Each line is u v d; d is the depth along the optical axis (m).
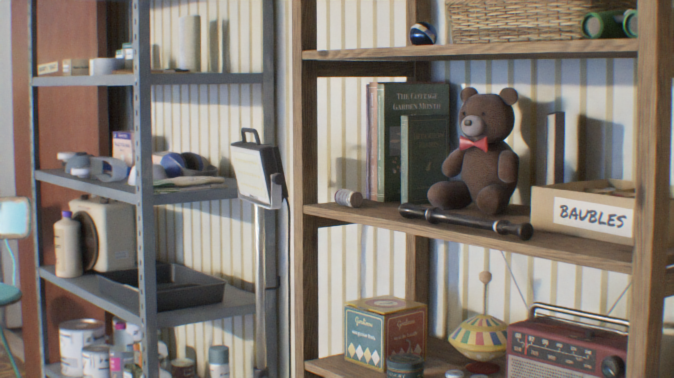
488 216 1.780
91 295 2.816
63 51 3.642
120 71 2.595
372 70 2.060
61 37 3.653
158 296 2.574
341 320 2.518
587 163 1.820
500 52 1.492
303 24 1.939
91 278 3.037
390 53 1.714
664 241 1.291
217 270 3.054
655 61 1.250
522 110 1.952
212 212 3.057
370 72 2.057
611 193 1.636
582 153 1.828
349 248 2.470
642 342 1.292
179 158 2.820
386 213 1.835
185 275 2.899
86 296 2.850
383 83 2.012
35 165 3.203
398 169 2.019
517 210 1.856
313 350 2.017
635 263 1.298
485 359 1.879
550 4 1.494
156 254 3.420
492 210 1.767
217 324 3.079
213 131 3.019
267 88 2.669
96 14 3.351
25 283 4.223
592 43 1.340
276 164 2.173
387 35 2.293
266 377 2.292
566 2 1.467
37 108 3.192
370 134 2.028
